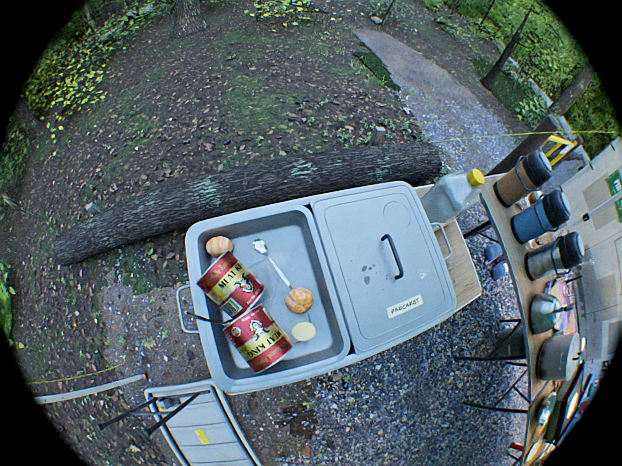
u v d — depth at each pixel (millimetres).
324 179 1311
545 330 535
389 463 907
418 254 479
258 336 343
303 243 527
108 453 532
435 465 877
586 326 1189
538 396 482
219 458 822
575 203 1500
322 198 508
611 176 727
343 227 481
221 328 424
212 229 453
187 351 1101
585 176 1223
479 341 1293
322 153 1363
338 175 1330
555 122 658
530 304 660
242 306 364
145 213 1094
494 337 1304
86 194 1343
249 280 387
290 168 1273
